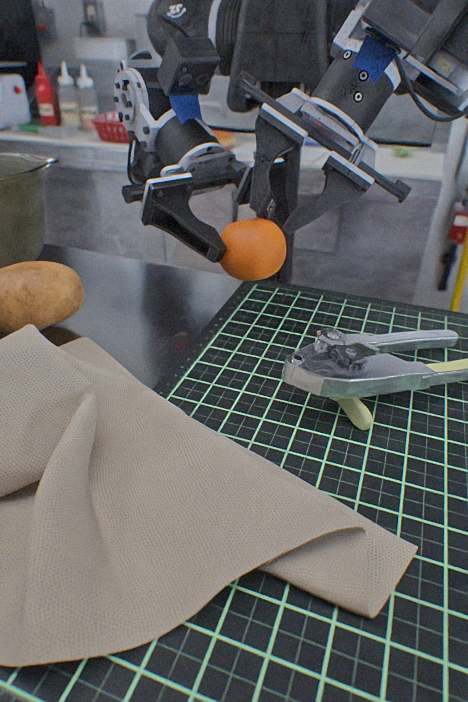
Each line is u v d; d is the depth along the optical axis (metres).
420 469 0.311
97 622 0.218
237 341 0.438
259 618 0.229
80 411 0.286
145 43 1.752
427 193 1.120
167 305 0.500
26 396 0.293
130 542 0.260
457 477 0.305
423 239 1.196
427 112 0.407
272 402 0.366
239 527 0.248
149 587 0.240
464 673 0.211
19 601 0.229
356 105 0.378
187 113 0.443
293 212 0.416
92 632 0.214
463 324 0.471
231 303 0.501
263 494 0.263
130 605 0.231
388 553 0.258
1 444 0.278
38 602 0.212
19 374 0.293
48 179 1.551
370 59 0.364
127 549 0.257
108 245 1.559
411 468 0.311
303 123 0.399
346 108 0.378
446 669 0.212
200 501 0.264
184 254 1.472
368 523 0.274
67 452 0.262
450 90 0.433
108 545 0.259
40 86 1.522
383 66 0.364
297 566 0.241
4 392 0.289
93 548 0.246
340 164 0.392
